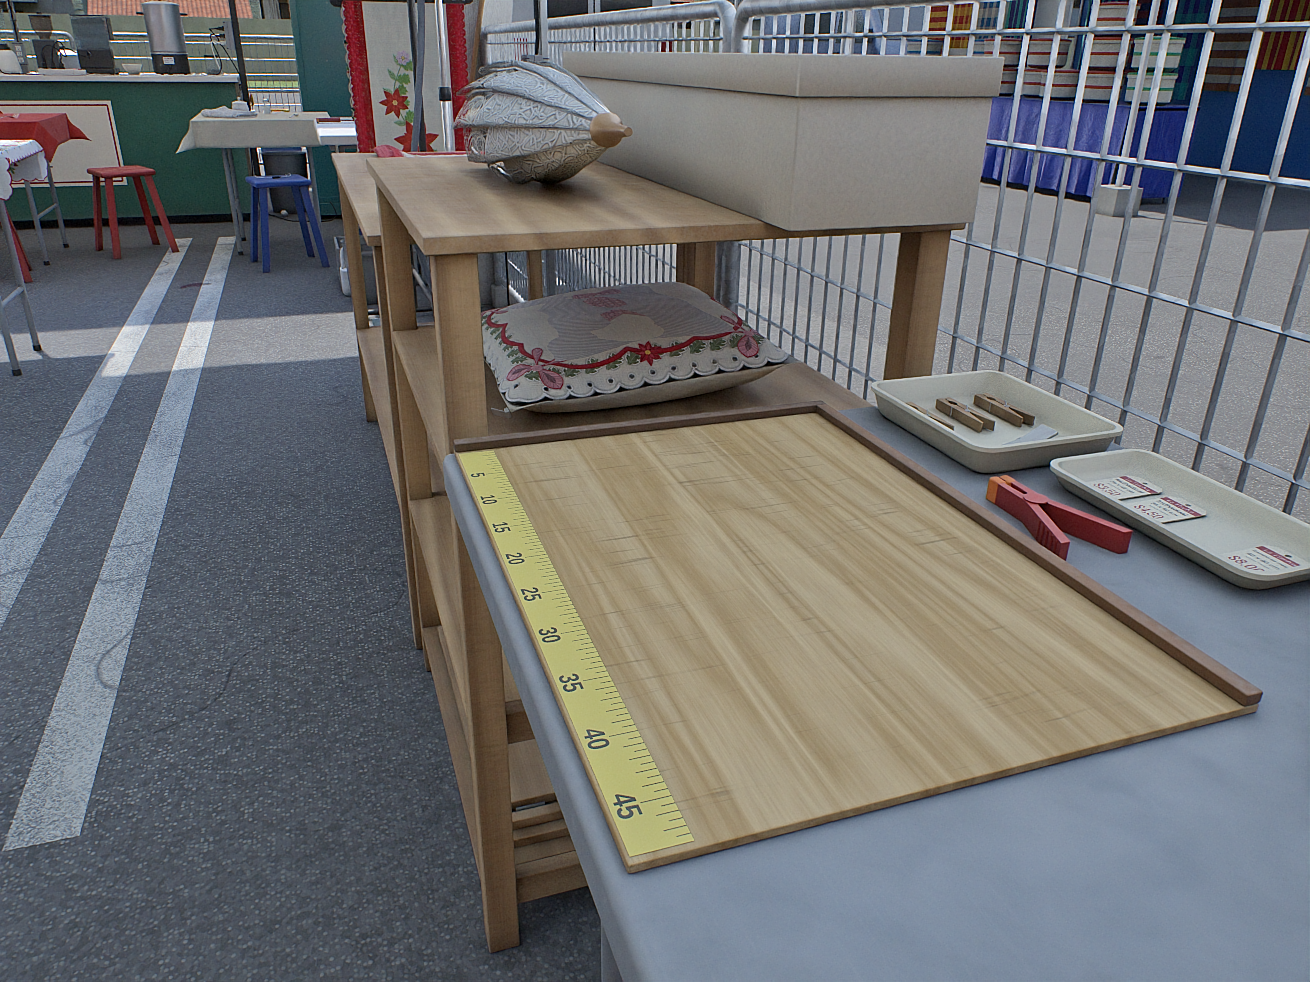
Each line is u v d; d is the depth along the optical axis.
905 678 0.538
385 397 2.344
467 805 1.361
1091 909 0.401
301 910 1.313
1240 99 0.841
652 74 1.195
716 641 0.569
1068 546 0.669
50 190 6.037
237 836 1.435
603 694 0.520
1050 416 0.917
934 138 0.926
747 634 0.577
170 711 1.702
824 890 0.408
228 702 1.728
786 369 1.387
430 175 1.283
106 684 1.770
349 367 3.555
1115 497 0.768
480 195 1.113
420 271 5.014
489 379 1.326
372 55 3.268
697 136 1.095
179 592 2.074
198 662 1.839
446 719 1.535
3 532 2.317
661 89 1.184
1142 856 0.428
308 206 5.058
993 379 0.986
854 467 0.813
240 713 1.700
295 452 2.801
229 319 4.157
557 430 0.861
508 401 1.144
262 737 1.642
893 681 0.535
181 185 6.263
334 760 1.591
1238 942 0.387
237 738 1.638
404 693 1.759
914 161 0.929
